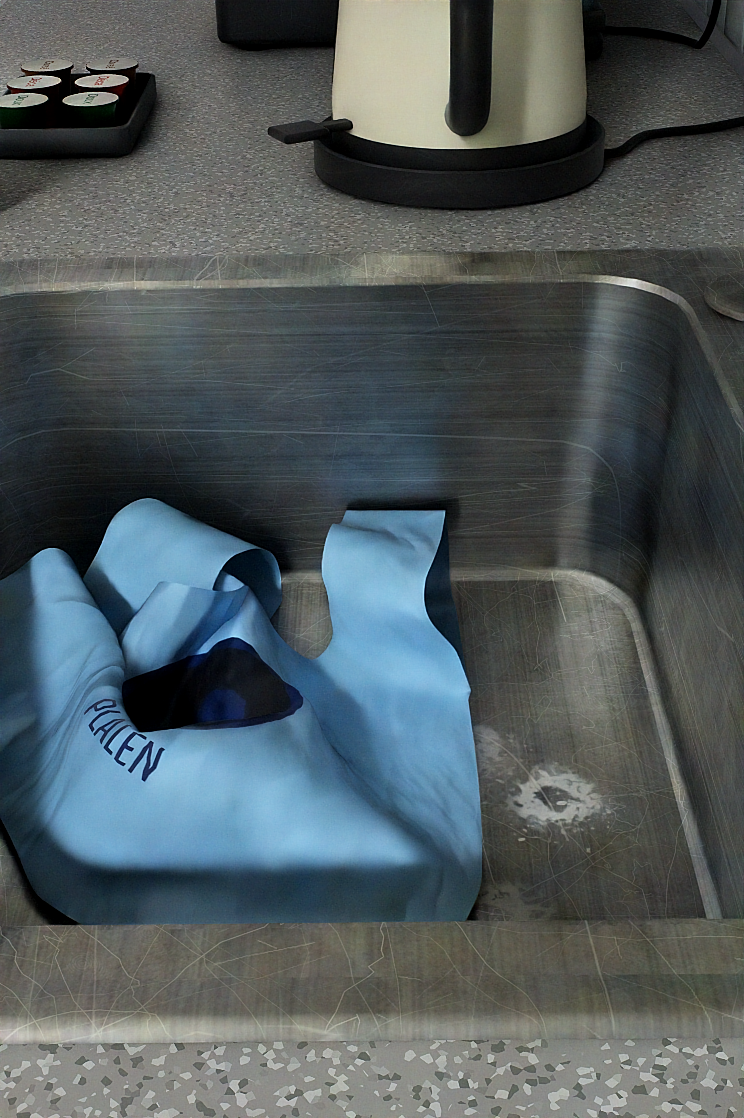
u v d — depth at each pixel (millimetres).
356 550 777
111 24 1351
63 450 837
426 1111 347
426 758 724
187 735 641
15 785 693
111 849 632
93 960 386
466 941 389
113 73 1074
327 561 781
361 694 771
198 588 729
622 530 838
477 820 685
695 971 379
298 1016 367
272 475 844
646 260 809
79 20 1368
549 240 846
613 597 847
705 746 676
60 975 382
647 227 862
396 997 371
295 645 813
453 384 820
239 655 726
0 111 996
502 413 827
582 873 659
